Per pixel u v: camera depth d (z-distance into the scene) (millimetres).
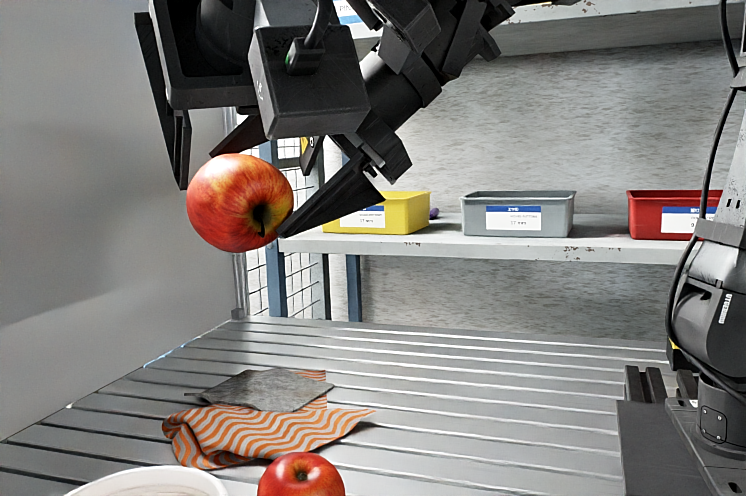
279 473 512
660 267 1461
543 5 1030
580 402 776
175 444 674
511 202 1173
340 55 267
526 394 805
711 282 513
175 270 1030
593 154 1471
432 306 1672
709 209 1060
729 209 521
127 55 914
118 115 899
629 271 1486
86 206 845
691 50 1367
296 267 1796
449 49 451
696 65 1368
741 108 1352
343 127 275
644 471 528
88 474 647
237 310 1188
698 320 518
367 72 456
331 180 434
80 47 829
